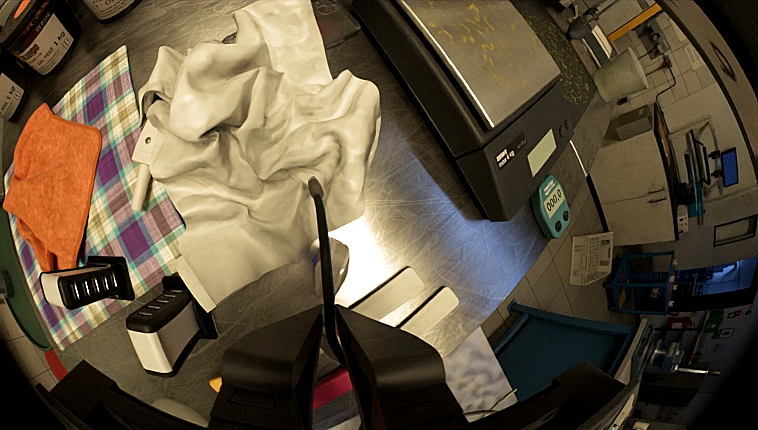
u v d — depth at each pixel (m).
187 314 0.120
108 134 0.153
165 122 0.117
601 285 1.513
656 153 1.044
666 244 1.232
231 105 0.143
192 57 0.129
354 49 0.270
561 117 0.291
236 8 0.240
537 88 0.248
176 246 0.156
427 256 0.227
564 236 1.473
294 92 0.204
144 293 0.129
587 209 1.655
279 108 0.191
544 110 0.269
